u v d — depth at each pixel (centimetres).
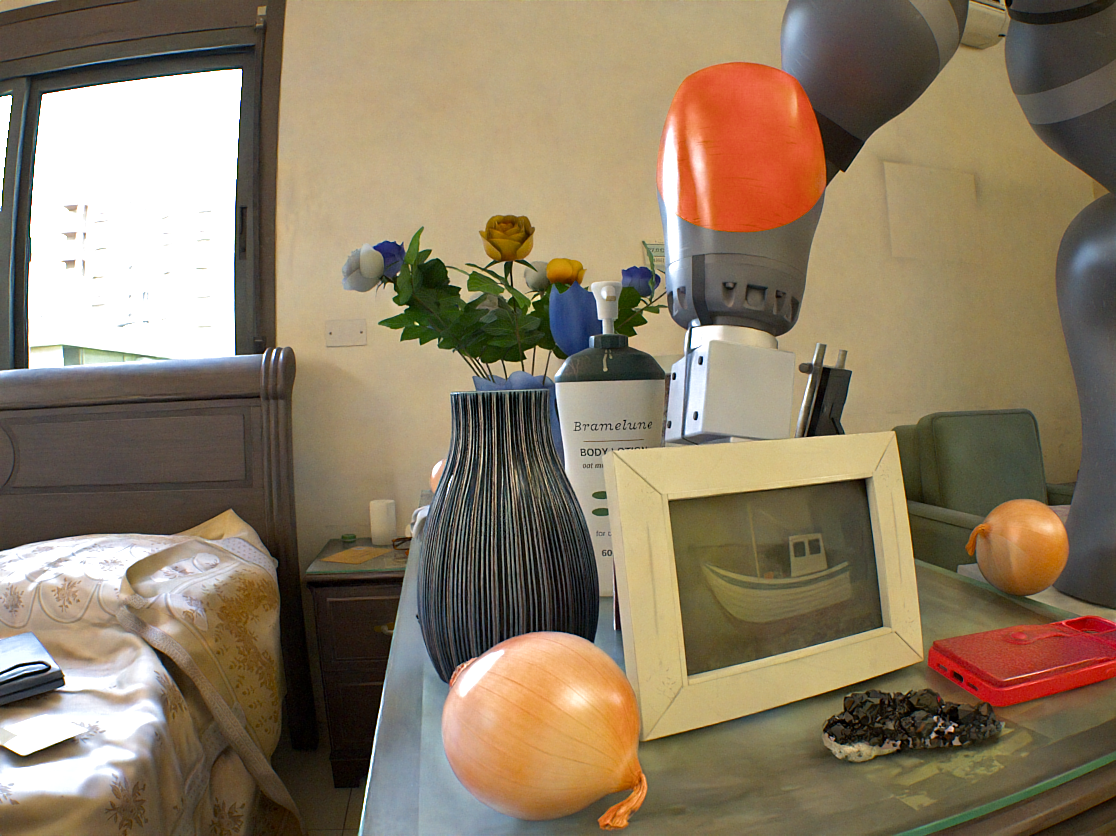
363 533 190.9
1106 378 59.1
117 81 177.9
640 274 119.1
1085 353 61.6
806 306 207.9
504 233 85.3
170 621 110.0
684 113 46.0
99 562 121.0
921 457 193.7
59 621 110.6
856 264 210.1
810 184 45.3
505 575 36.9
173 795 85.3
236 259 186.8
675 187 47.2
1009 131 218.8
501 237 85.5
